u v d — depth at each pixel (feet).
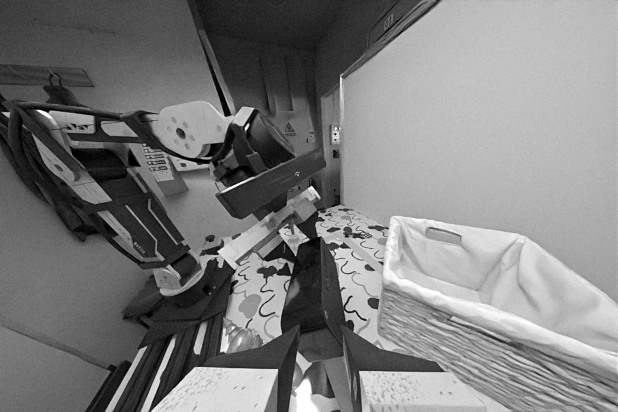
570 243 0.894
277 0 3.811
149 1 2.077
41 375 1.594
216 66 2.783
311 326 0.357
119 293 2.854
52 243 2.161
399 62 1.498
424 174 1.579
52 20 1.823
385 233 2.150
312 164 0.498
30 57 1.858
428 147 1.472
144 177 2.821
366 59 1.815
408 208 1.868
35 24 1.785
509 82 0.937
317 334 0.362
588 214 0.817
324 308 0.376
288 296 0.454
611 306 0.509
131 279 3.157
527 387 0.573
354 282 1.422
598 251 0.818
